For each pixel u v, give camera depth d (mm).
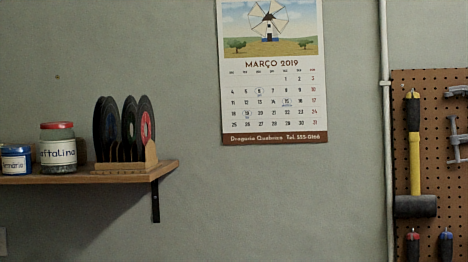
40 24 2990
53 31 2986
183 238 2984
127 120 2743
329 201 2905
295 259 2937
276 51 2884
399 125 2831
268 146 2918
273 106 2900
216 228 2965
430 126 2818
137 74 2958
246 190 2940
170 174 2971
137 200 2995
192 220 2974
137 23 2944
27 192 3047
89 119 2994
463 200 2823
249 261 2959
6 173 2772
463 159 2794
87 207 3021
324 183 2903
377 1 2830
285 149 2911
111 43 2962
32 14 2991
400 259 2867
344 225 2905
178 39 2929
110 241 3020
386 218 2884
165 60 2941
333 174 2896
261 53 2891
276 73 2890
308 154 2902
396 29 2829
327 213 2910
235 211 2951
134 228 3004
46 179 2726
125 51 2957
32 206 3049
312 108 2883
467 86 2773
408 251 2827
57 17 2980
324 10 2856
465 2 2792
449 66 2816
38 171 2780
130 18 2946
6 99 3030
